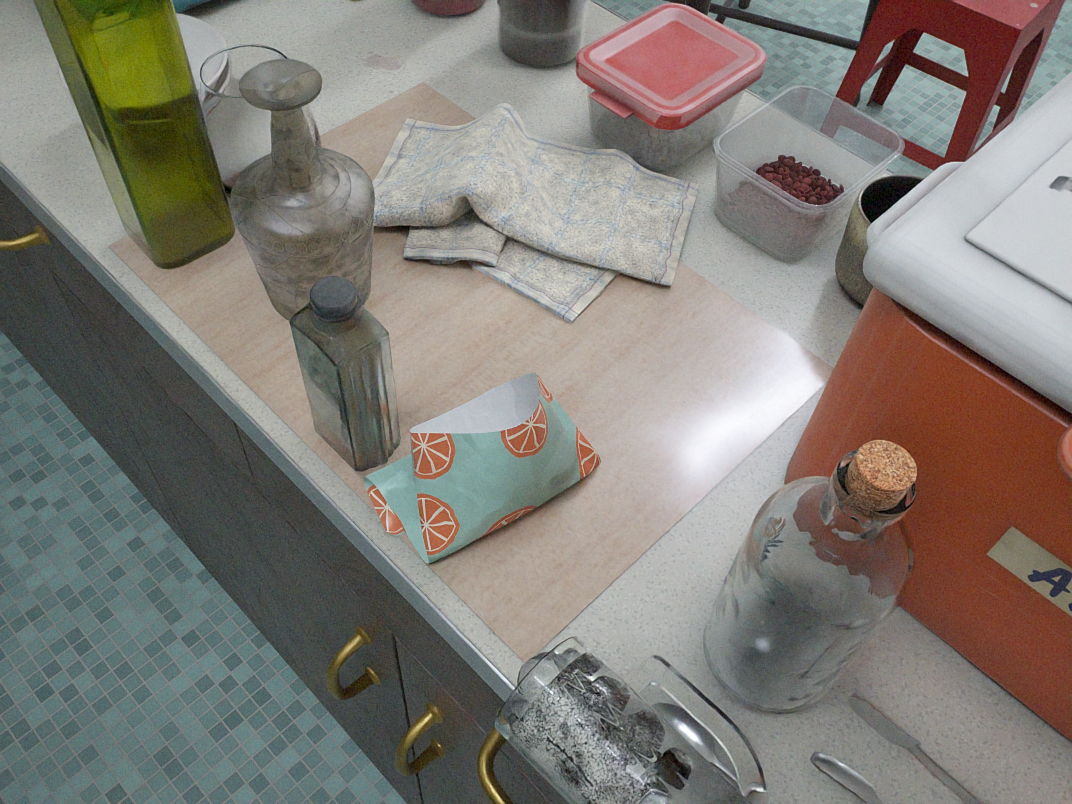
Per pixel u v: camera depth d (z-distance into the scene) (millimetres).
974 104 1905
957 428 470
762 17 2245
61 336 1193
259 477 797
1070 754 537
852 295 721
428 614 587
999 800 521
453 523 574
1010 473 461
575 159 797
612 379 680
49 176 781
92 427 1519
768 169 809
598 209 757
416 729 796
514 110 805
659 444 649
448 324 704
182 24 804
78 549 1566
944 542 522
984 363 443
